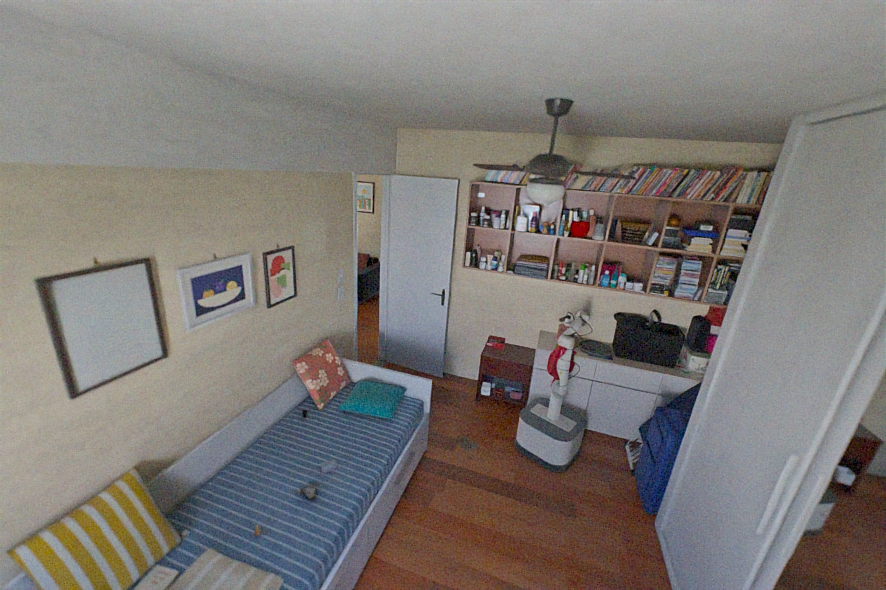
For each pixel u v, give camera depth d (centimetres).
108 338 144.3
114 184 138.8
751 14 76.2
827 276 133.5
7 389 119.6
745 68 109.7
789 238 158.9
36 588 132.6
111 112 133.3
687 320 318.3
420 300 383.2
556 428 287.8
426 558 213.7
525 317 363.7
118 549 142.2
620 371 305.8
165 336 167.4
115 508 146.5
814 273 140.3
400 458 237.0
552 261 307.8
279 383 248.8
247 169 194.2
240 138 186.9
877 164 120.2
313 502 188.2
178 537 162.8
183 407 182.1
